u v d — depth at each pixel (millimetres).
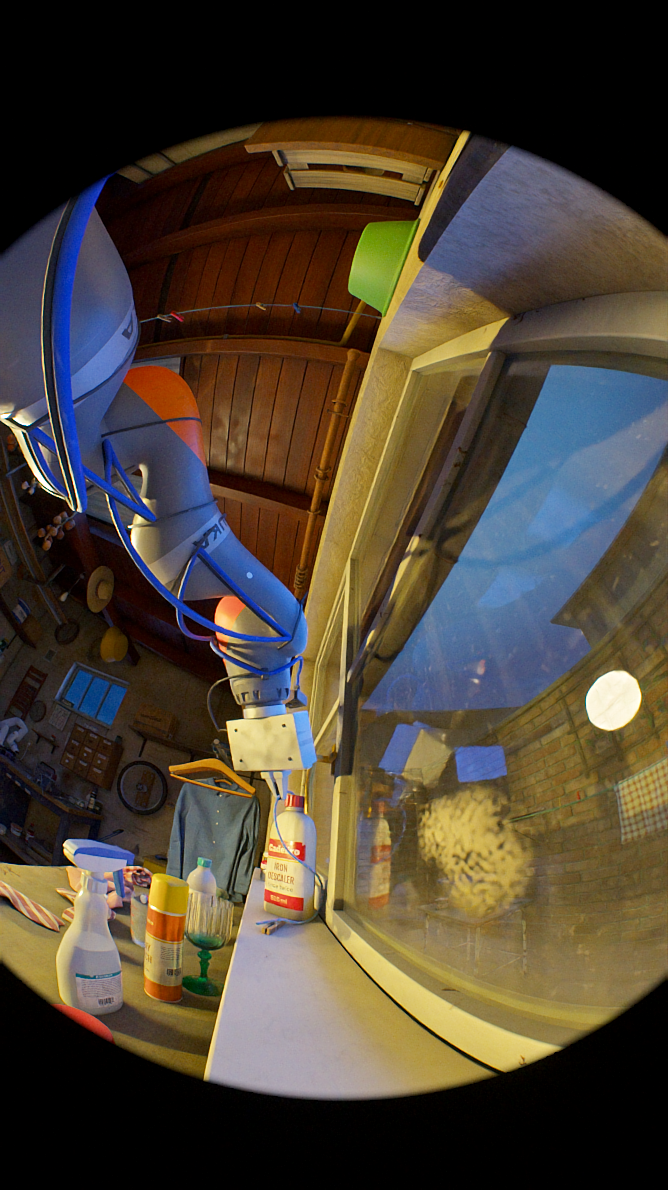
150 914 153
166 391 216
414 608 1266
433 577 1134
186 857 921
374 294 232
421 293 140
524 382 565
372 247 151
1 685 1522
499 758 1688
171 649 2374
